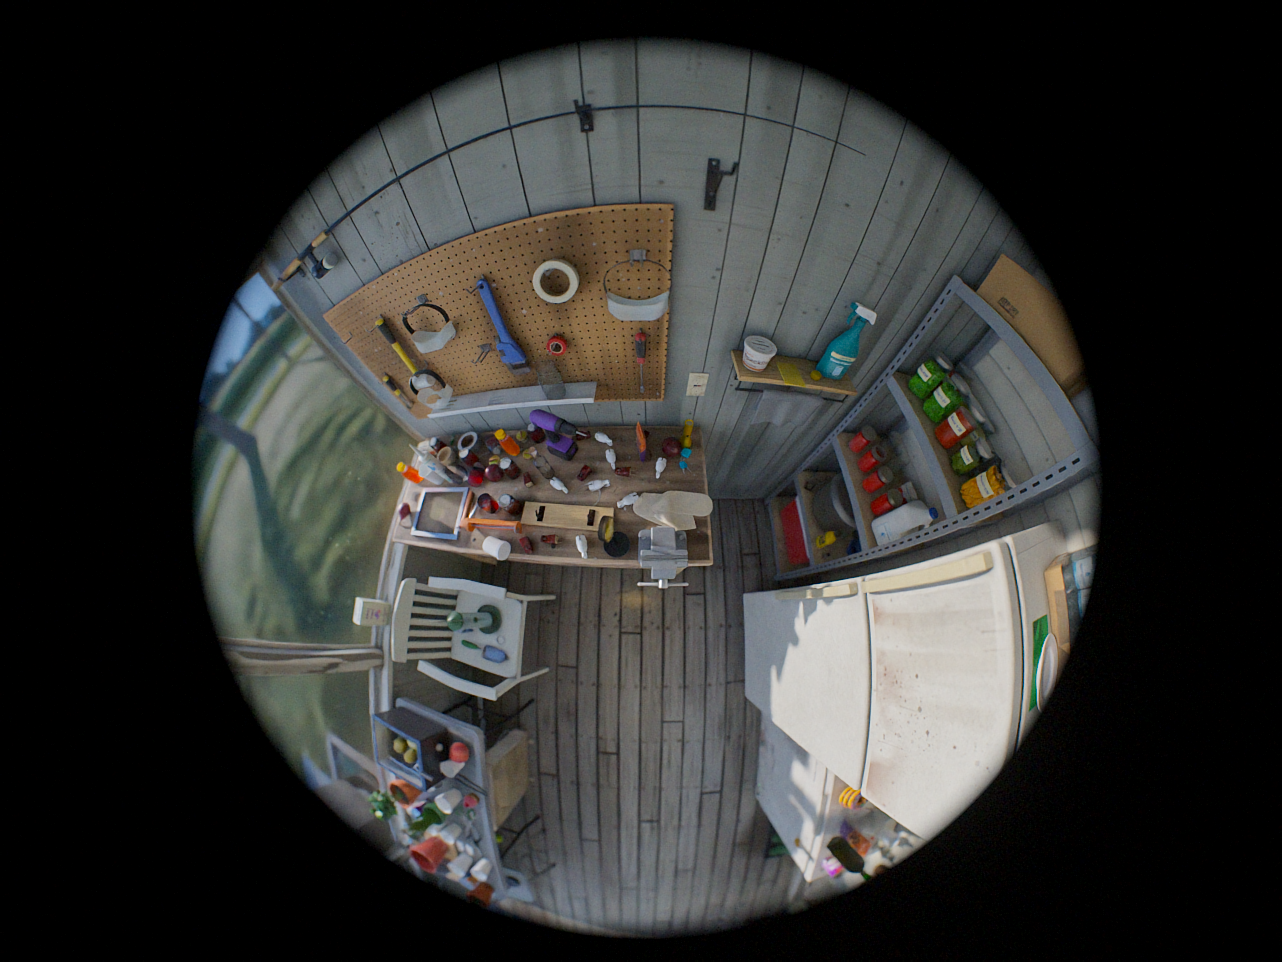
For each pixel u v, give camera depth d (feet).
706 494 3.243
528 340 2.244
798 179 0.872
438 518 3.097
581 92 0.431
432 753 1.719
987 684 0.462
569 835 2.691
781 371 2.287
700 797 3.276
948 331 1.518
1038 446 0.892
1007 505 0.901
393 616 2.670
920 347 1.854
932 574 1.009
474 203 1.007
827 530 4.041
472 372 2.537
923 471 2.714
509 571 5.581
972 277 0.877
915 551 2.736
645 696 4.448
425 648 3.348
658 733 4.069
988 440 1.578
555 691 4.455
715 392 3.057
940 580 0.943
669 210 1.206
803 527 4.705
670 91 0.448
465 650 3.588
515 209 1.137
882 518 2.592
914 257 1.052
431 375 2.223
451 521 3.112
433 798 1.544
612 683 4.573
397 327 1.754
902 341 1.876
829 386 2.243
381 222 0.825
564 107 0.512
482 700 4.217
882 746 0.985
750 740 3.873
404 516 3.020
